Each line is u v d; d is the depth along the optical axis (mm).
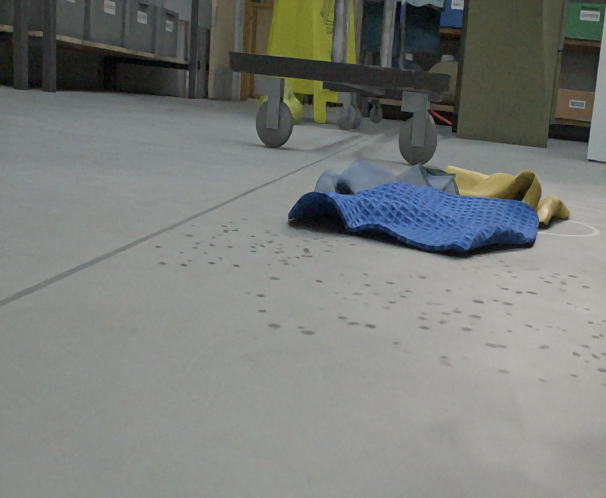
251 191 695
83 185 616
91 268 359
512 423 232
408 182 715
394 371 266
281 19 2895
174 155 950
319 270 408
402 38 3535
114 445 190
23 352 245
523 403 250
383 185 647
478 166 1387
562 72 4973
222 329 291
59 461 180
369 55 4784
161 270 370
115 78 4799
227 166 890
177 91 4609
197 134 1392
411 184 667
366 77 1215
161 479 177
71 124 1284
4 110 1453
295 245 469
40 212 482
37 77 3855
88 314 291
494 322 344
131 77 4658
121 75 4670
